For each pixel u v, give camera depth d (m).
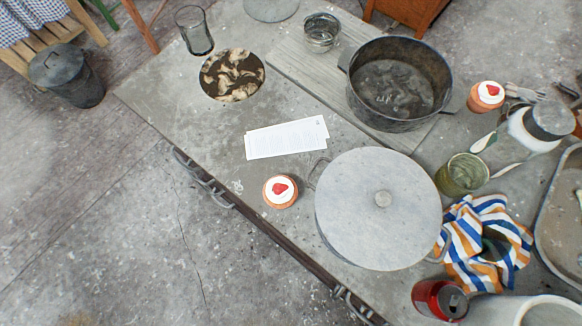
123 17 2.117
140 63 1.960
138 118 1.799
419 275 0.618
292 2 0.897
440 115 0.739
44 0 1.482
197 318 1.384
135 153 1.712
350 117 0.743
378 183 0.550
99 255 1.503
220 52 0.840
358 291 0.610
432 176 0.698
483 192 0.681
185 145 0.745
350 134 0.745
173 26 2.074
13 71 1.958
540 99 1.759
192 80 0.820
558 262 0.619
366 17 1.997
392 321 0.588
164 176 1.654
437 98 0.730
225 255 1.486
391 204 0.535
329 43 0.782
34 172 1.683
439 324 0.584
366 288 0.611
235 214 1.563
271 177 0.662
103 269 1.477
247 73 0.810
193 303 1.408
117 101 1.850
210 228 1.539
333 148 0.732
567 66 1.862
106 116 1.811
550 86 1.810
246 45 0.862
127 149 1.722
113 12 2.139
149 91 0.809
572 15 2.020
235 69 0.817
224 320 1.377
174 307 1.404
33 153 1.731
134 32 2.061
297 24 0.887
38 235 1.548
